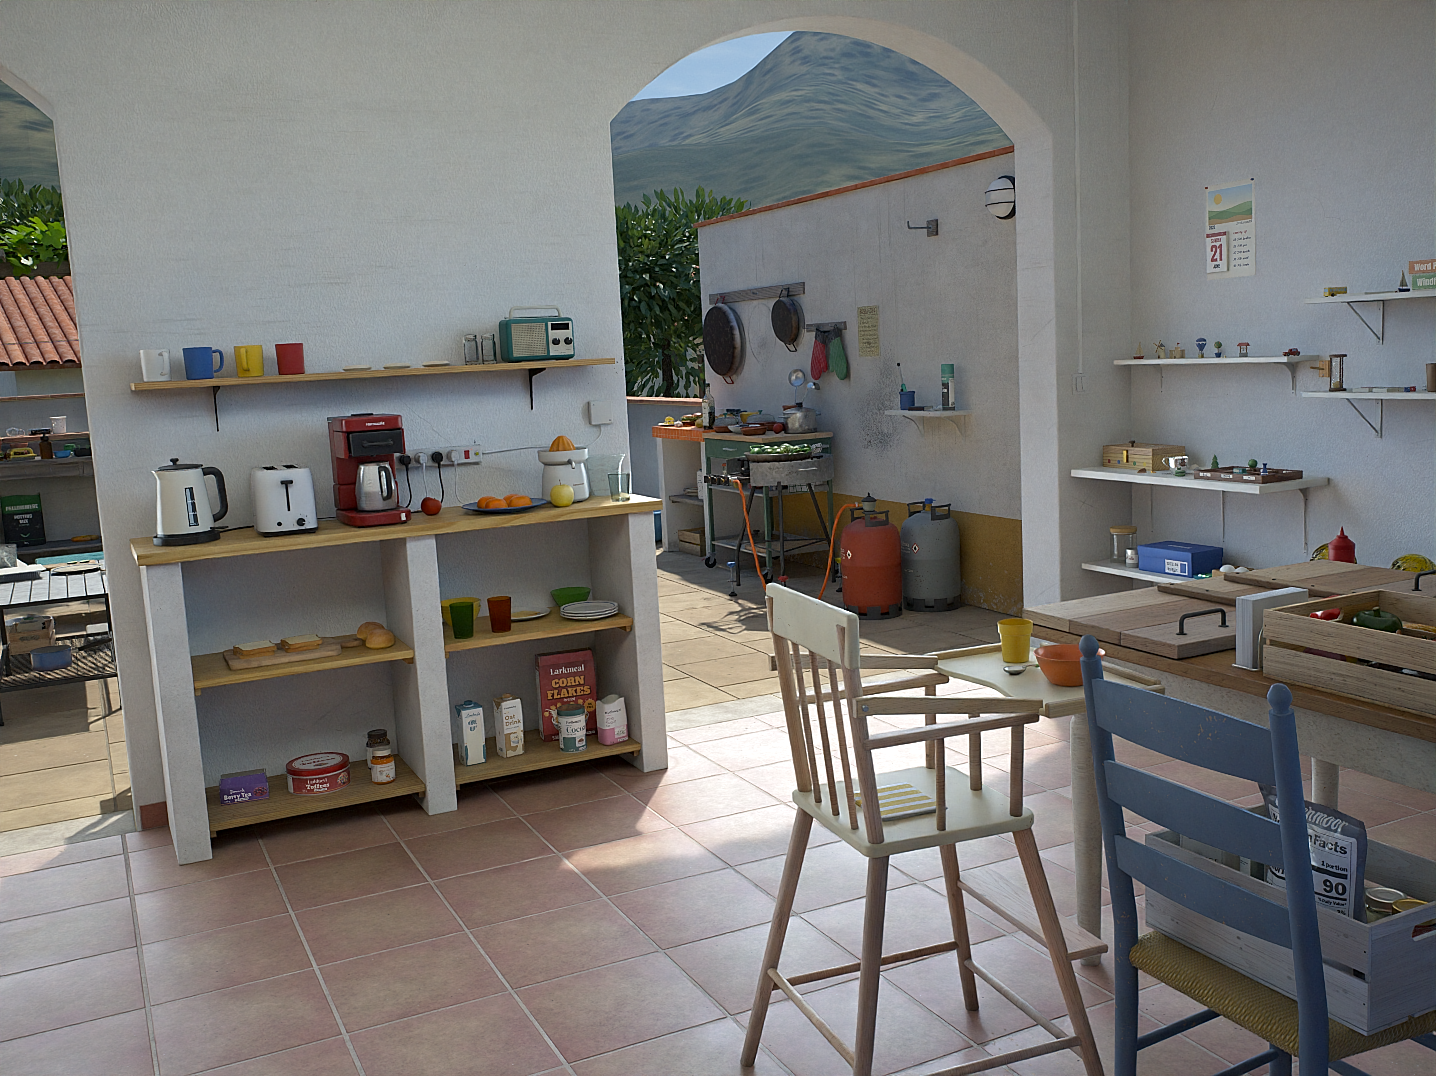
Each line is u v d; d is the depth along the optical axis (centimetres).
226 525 413.0
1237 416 518.9
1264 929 174.8
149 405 399.8
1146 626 264.4
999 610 667.3
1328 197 471.8
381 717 440.5
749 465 741.9
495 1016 283.7
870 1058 217.4
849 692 214.7
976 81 532.4
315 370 420.0
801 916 325.4
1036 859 229.3
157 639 371.1
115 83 387.1
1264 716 239.2
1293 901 169.1
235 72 401.0
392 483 402.1
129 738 406.9
